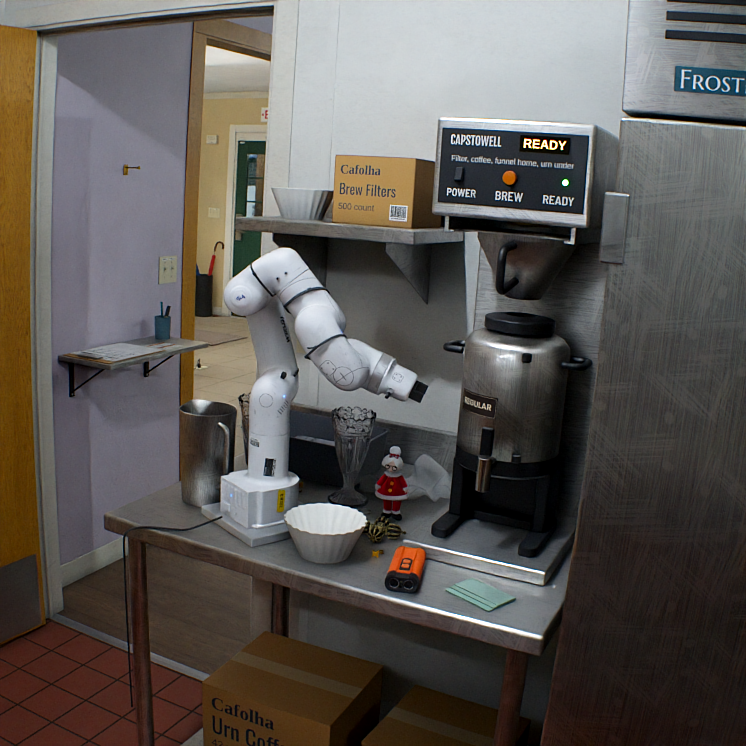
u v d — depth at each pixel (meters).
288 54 2.112
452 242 2.021
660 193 1.007
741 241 0.974
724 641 1.065
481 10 1.882
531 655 2.121
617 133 1.803
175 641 2.929
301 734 1.850
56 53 2.612
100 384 3.296
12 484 2.716
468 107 1.942
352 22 2.027
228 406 1.820
